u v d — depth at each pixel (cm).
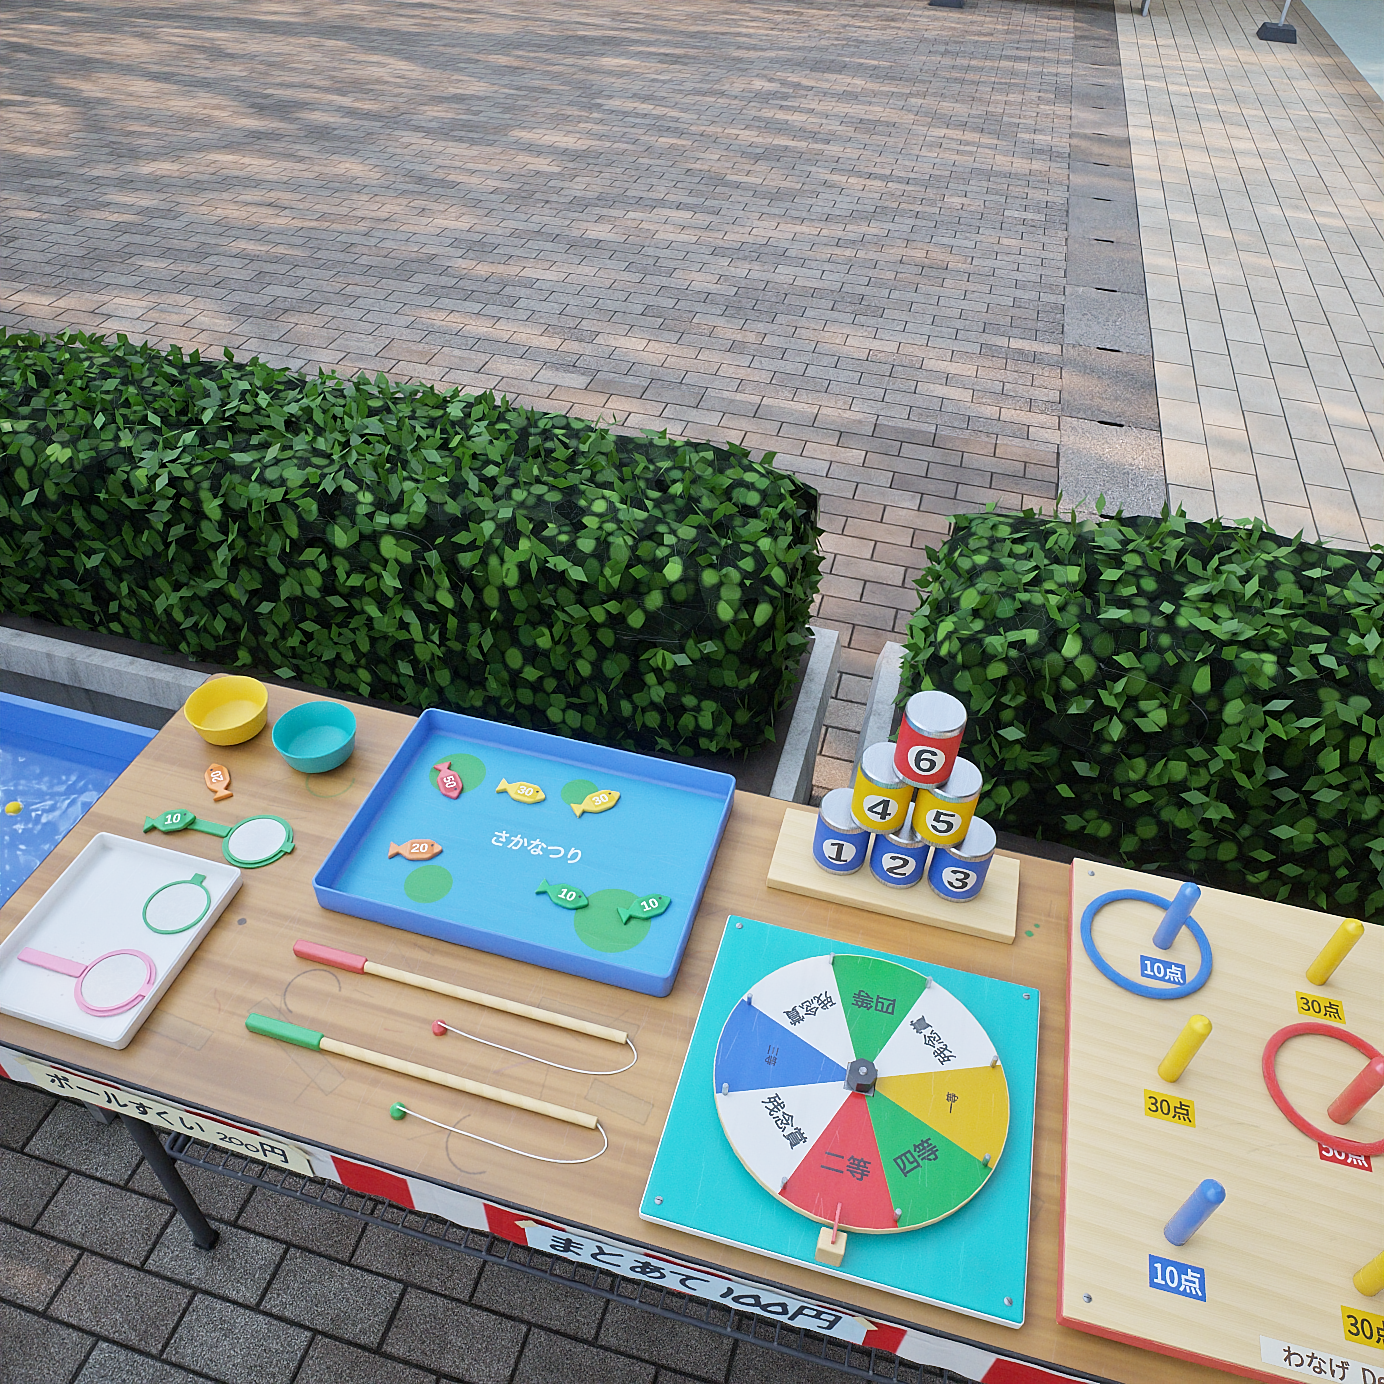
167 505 170.0
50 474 176.8
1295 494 340.7
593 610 163.3
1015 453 353.2
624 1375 155.8
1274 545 163.7
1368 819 149.7
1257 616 145.8
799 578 168.3
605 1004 121.6
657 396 373.7
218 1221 169.9
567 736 184.3
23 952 122.6
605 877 134.0
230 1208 171.2
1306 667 139.4
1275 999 119.4
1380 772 144.4
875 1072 109.2
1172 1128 108.1
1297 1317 95.3
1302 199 557.5
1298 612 149.5
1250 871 160.8
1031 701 153.3
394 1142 109.2
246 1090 112.6
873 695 198.9
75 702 206.5
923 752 116.4
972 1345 97.4
